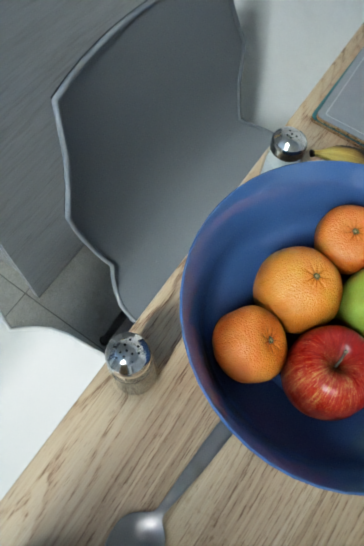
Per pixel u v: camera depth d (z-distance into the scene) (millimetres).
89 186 580
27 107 768
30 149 840
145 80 592
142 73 580
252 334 337
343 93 527
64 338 680
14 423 648
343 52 577
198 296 364
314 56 833
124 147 624
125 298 705
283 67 898
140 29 535
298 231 428
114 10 815
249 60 935
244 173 833
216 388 335
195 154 790
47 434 644
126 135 614
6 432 643
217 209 362
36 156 868
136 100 597
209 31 632
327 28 769
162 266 749
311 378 327
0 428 643
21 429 646
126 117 595
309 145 507
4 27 623
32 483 356
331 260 380
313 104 534
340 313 376
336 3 720
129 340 320
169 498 352
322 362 331
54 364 673
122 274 710
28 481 357
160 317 419
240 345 335
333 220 379
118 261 701
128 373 316
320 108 523
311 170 389
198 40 630
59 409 655
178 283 433
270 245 423
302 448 342
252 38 885
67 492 354
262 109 1028
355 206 384
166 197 771
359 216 376
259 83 971
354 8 708
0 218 876
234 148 834
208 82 712
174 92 661
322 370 327
